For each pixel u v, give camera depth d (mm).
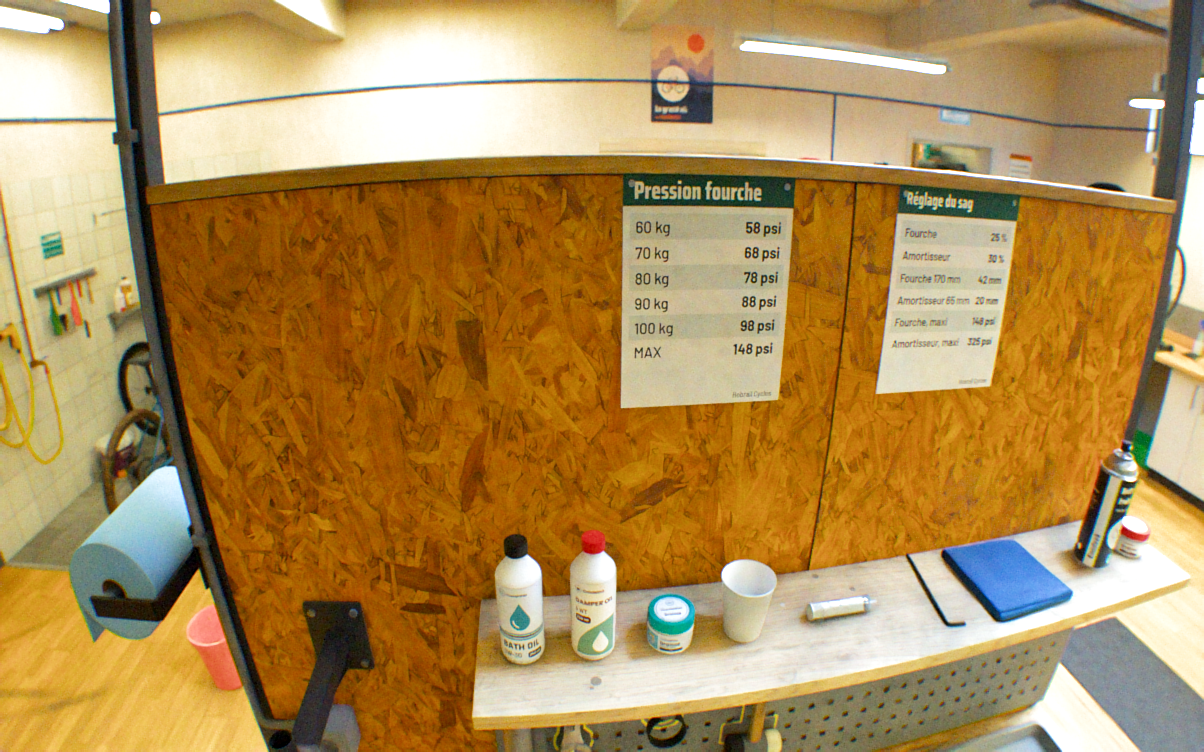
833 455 806
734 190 683
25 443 2898
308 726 648
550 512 787
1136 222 749
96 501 3416
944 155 6539
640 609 800
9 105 2761
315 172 627
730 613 727
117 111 569
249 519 751
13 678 2015
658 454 777
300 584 788
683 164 666
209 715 2058
